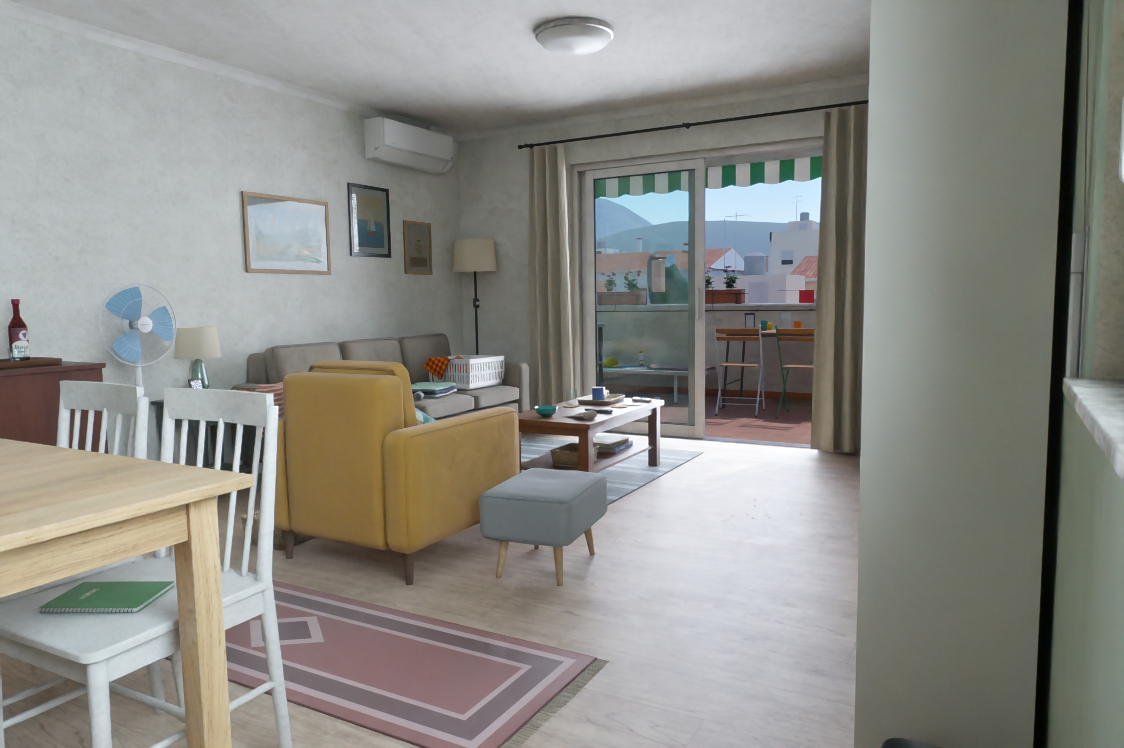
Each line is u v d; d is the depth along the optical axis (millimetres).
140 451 1987
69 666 1469
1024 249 1312
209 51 4350
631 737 1919
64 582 1830
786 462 5043
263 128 4913
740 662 2303
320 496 3081
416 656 2365
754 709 2040
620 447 4764
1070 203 1351
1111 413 726
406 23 3962
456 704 2080
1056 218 1285
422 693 2141
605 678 2219
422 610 2728
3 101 3633
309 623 2621
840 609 2678
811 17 3970
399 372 3024
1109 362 1014
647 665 2293
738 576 3009
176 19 3854
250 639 2504
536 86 5175
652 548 3361
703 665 2288
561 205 6068
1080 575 991
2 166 3639
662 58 4612
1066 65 1569
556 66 4737
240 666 2318
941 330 1386
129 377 4209
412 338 5825
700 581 2962
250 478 1520
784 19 3993
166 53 4304
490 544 3452
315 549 3422
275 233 5009
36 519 1230
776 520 3748
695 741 1898
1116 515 730
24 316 3744
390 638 2494
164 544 1431
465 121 6155
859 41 4360
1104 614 779
